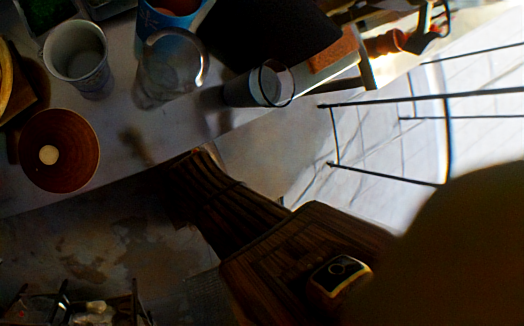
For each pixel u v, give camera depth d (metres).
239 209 0.473
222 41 0.282
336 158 0.793
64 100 0.377
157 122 0.340
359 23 0.185
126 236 1.263
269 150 0.972
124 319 0.863
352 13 0.119
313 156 0.863
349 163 0.750
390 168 0.596
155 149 0.345
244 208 0.482
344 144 0.761
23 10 0.373
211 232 0.502
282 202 0.962
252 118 0.292
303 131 0.879
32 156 0.379
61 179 0.371
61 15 0.335
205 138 0.320
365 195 0.696
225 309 1.102
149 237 1.225
